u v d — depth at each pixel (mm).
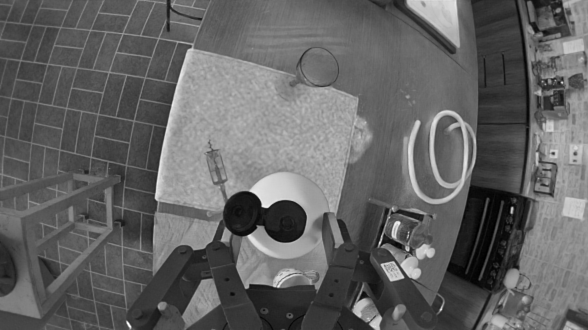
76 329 1040
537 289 1250
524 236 1507
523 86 1376
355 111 589
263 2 489
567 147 1242
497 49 1620
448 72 734
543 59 1454
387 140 639
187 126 461
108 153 1136
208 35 458
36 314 330
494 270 1398
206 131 476
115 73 1101
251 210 148
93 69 1041
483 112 1822
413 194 696
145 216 1244
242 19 478
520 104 1414
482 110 1834
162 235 460
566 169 1237
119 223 1109
